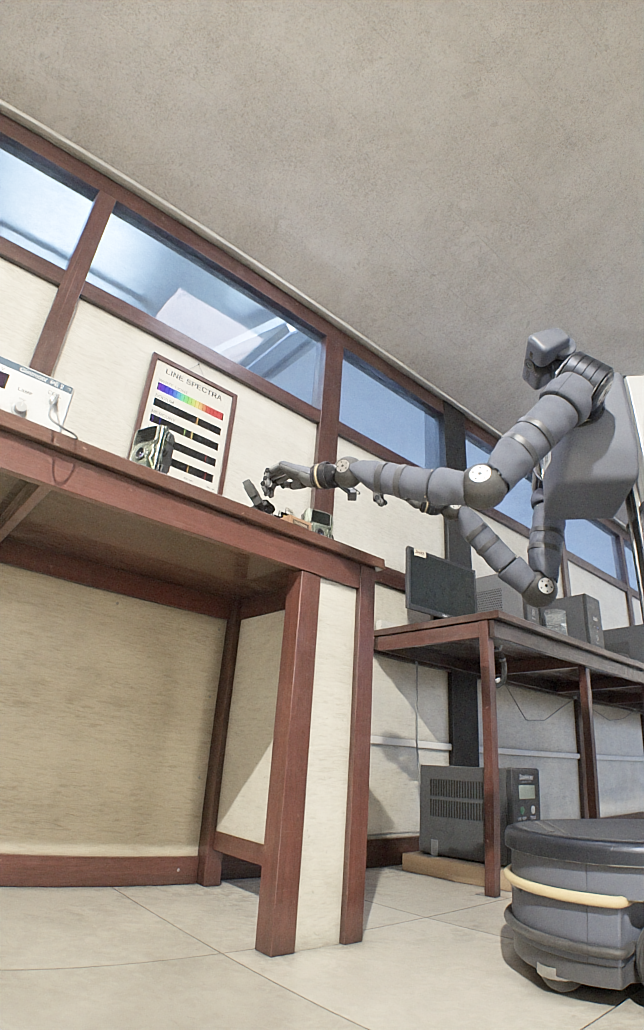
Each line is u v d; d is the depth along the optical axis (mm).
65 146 1896
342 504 2405
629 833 904
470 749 2477
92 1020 626
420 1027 696
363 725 1261
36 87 1722
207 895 1375
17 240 2849
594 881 808
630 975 744
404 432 3581
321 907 1069
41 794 1315
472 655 2480
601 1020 684
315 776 1154
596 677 2871
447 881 1753
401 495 1183
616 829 973
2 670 1341
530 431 1099
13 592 1412
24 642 1396
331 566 1337
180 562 1500
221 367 2133
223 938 1045
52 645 1441
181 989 774
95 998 696
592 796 2071
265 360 3247
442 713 2460
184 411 1976
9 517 1150
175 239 2173
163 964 869
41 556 1467
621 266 2493
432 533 2787
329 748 1199
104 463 1007
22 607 1417
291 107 1872
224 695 1687
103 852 1367
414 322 2712
